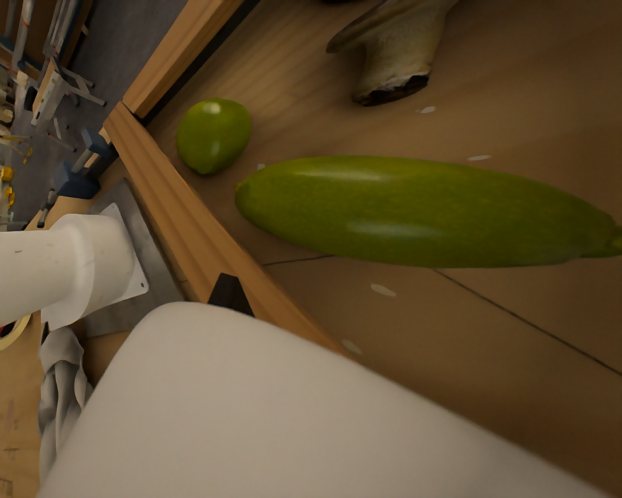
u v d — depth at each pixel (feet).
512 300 0.325
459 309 0.338
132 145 0.627
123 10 5.668
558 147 0.330
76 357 0.796
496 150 0.345
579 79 0.337
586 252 0.249
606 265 0.309
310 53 0.484
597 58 0.336
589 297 0.310
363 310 0.374
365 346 0.371
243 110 0.427
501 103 0.352
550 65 0.346
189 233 0.419
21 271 0.447
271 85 0.517
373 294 0.370
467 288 0.336
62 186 0.865
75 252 0.580
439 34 0.367
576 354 0.311
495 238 0.244
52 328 0.641
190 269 0.404
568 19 0.352
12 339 1.208
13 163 15.008
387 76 0.372
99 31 6.733
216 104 0.430
